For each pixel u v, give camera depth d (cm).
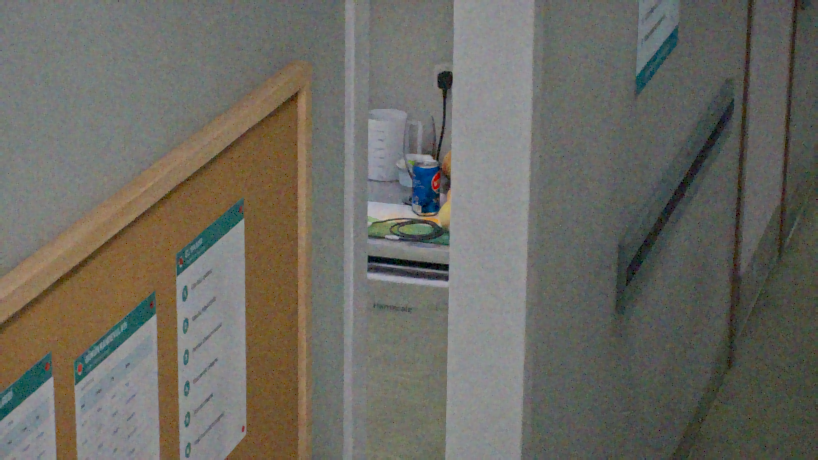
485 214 428.7
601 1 474.6
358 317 330.7
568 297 473.4
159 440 261.6
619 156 509.7
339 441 332.4
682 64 575.4
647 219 539.0
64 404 235.6
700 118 610.5
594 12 469.2
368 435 544.4
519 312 432.6
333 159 316.4
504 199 426.8
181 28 259.2
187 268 264.1
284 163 292.8
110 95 242.4
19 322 223.5
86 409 240.7
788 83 779.9
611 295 517.4
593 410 511.2
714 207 649.8
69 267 230.8
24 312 224.4
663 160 563.4
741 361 713.7
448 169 572.3
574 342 483.8
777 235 795.9
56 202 232.3
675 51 564.0
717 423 670.0
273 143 288.1
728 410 678.8
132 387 252.1
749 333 735.3
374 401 541.4
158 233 255.1
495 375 437.8
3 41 217.3
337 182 319.1
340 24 313.3
